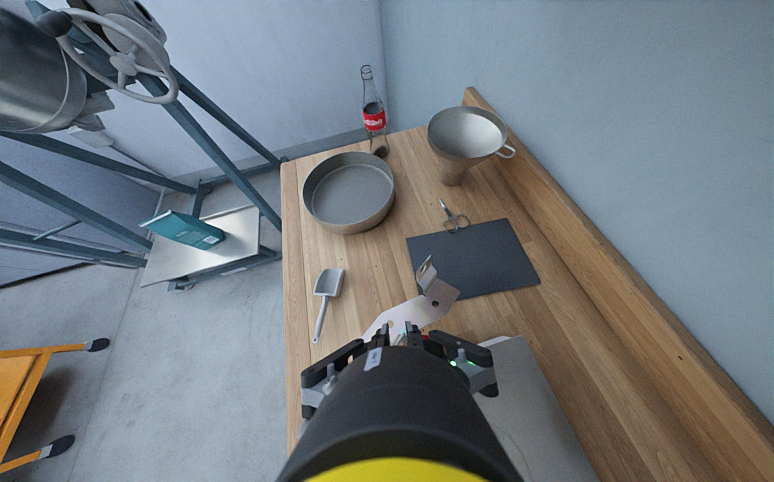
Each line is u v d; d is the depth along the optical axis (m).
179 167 1.342
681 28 0.165
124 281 1.187
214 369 0.940
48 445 0.808
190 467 0.792
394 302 0.313
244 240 0.947
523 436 0.195
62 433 0.875
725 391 0.187
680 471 0.212
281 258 1.116
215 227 0.940
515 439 0.194
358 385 0.056
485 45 0.375
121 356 0.999
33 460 0.769
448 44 0.488
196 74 0.959
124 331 1.054
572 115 0.264
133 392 0.924
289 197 0.426
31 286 1.222
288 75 1.065
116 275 1.210
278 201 1.371
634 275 0.239
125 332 1.051
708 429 0.205
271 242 1.229
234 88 1.048
